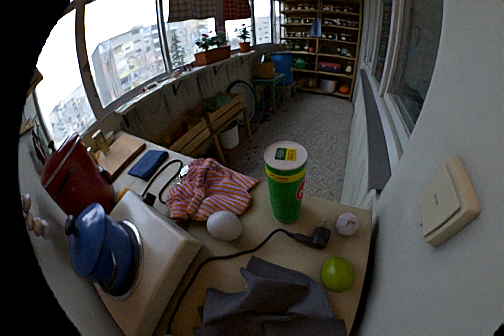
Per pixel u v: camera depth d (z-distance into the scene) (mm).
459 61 106
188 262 246
